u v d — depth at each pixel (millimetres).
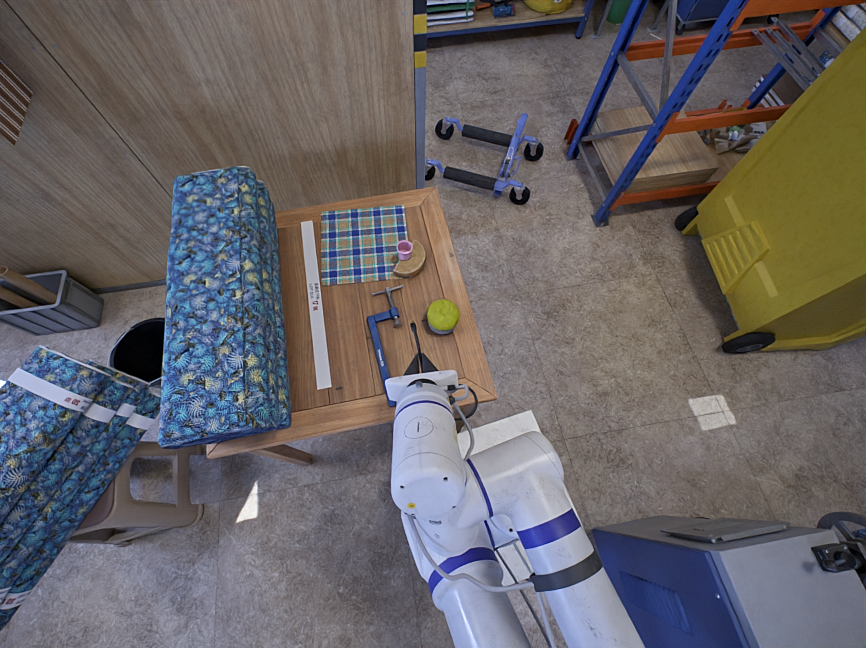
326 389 1049
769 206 1636
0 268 1597
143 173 1441
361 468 1705
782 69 2155
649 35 2972
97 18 1007
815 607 850
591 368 1891
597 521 1619
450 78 2777
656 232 2223
